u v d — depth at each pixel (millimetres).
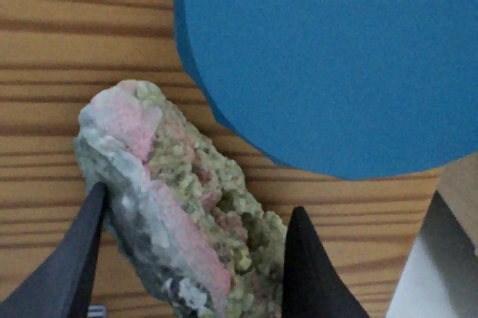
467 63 93
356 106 94
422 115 97
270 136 94
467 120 100
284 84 89
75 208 206
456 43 90
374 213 234
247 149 204
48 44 170
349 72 90
